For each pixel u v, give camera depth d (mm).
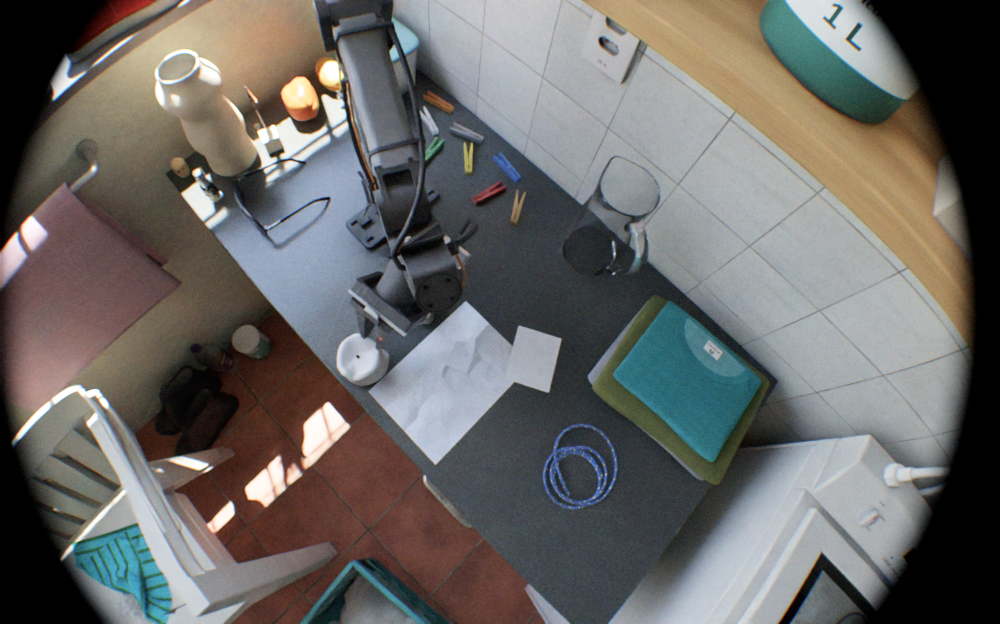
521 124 861
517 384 752
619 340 776
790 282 635
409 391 732
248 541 1353
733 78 226
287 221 819
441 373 746
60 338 801
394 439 704
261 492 1409
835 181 220
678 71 544
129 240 882
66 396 740
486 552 1411
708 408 693
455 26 794
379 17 452
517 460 709
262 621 1274
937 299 209
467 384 744
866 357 606
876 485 585
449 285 507
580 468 713
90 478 874
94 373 1083
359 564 1112
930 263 201
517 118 857
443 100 936
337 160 874
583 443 727
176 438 1437
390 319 579
